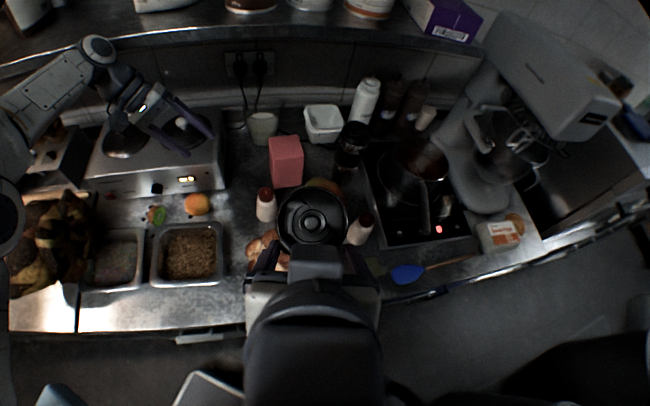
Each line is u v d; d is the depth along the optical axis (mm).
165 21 382
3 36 344
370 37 458
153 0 373
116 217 671
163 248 613
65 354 1105
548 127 525
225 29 394
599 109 436
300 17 431
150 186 667
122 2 422
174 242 639
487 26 724
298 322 114
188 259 631
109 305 557
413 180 707
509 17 554
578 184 765
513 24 548
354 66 825
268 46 709
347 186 835
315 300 119
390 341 1451
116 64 340
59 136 616
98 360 1140
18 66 311
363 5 447
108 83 339
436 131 964
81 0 430
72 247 475
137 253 611
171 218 699
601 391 996
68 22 372
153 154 636
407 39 470
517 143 730
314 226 284
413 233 711
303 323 113
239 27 397
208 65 718
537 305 1673
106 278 565
